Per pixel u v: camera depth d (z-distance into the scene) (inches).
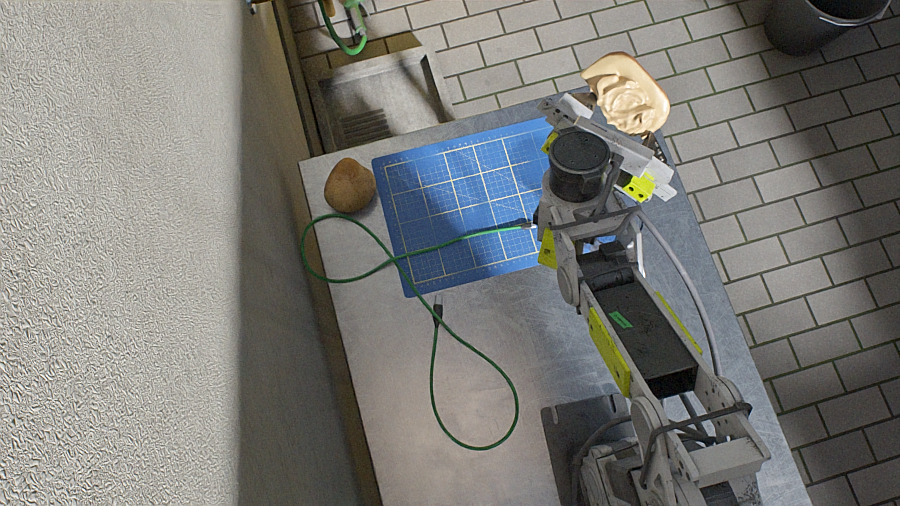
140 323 13.44
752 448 18.14
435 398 35.70
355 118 76.06
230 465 16.44
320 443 28.61
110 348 11.85
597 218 24.18
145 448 12.13
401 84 77.31
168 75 20.69
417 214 38.36
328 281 37.23
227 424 17.07
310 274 40.00
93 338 11.34
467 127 39.91
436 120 76.11
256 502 17.67
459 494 34.41
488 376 36.02
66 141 12.39
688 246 38.00
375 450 34.98
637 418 20.12
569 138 24.95
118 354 12.10
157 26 21.00
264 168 33.96
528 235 38.05
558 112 29.06
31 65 11.84
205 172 21.92
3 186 9.90
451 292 37.24
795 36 76.13
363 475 38.79
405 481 34.57
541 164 39.21
